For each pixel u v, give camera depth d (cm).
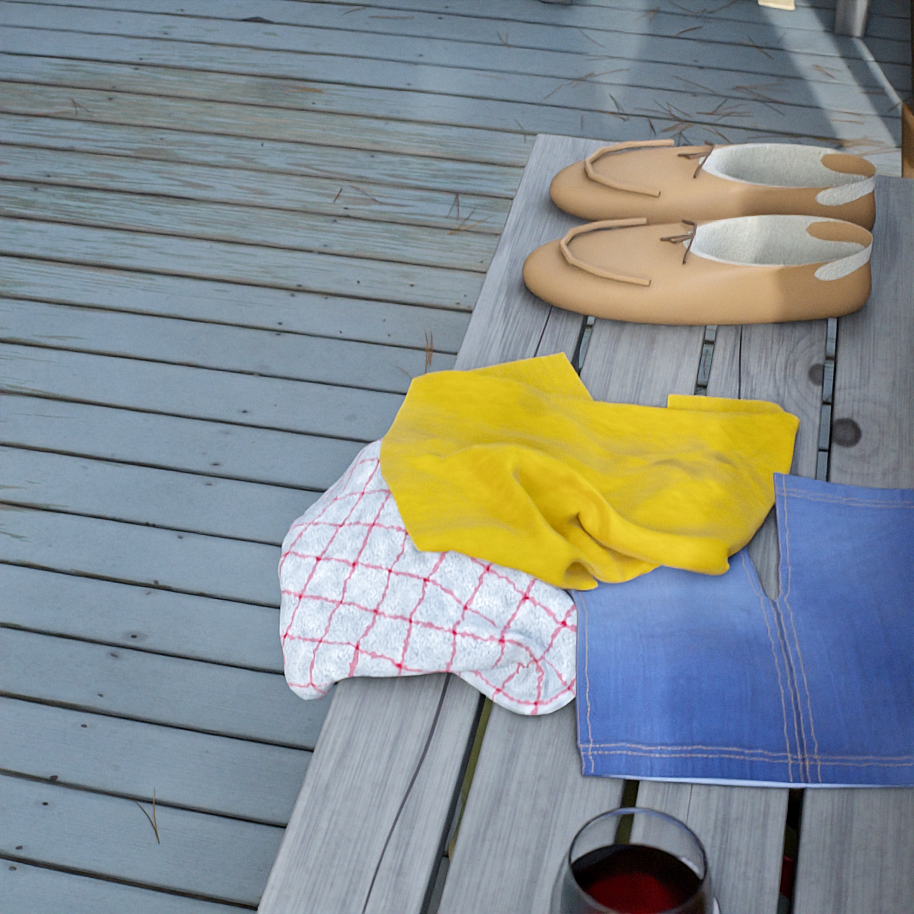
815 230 131.1
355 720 98.6
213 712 158.3
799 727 97.8
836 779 95.1
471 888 89.6
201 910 141.1
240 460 186.5
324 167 235.2
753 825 93.0
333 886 89.6
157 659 163.3
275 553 175.1
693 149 140.4
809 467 116.7
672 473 112.0
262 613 168.4
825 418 193.7
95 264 216.4
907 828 92.8
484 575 101.8
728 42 267.0
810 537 110.6
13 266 215.7
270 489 182.8
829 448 120.2
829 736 97.5
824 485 114.3
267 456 187.1
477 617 101.2
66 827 147.6
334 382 197.5
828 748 96.9
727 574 107.6
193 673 162.0
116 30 268.2
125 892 142.3
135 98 250.5
